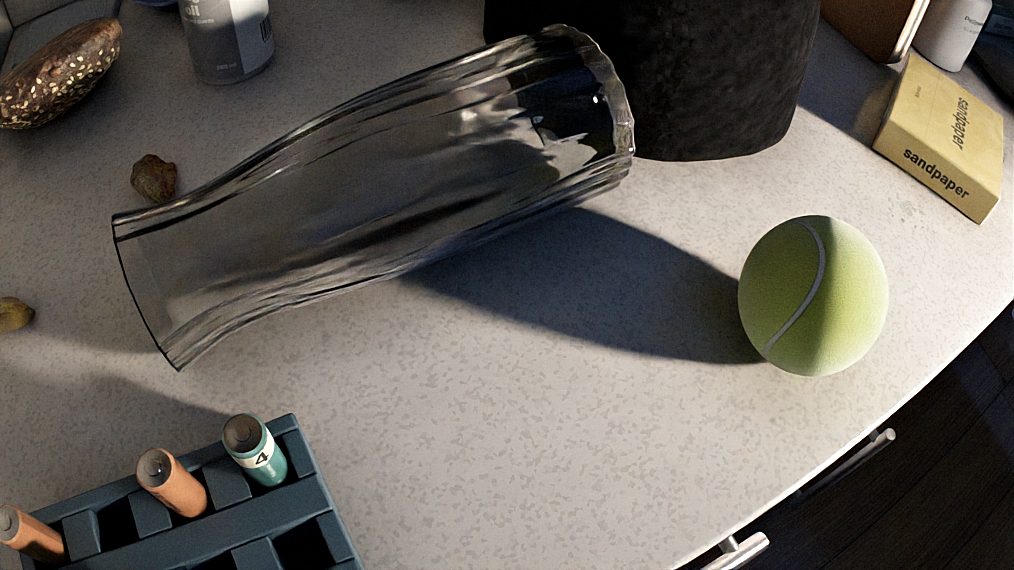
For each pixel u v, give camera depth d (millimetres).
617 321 268
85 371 233
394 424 235
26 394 222
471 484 223
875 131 371
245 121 330
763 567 999
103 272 264
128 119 330
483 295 272
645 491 224
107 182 299
